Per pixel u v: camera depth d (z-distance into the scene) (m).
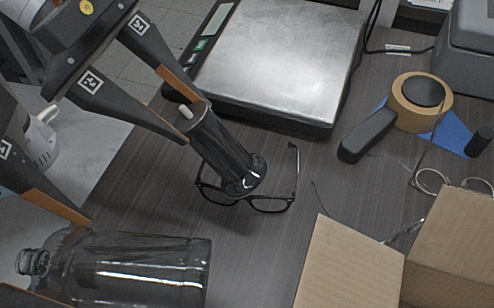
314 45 0.721
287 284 0.533
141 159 0.649
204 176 0.631
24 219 0.675
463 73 0.693
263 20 0.763
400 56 0.794
